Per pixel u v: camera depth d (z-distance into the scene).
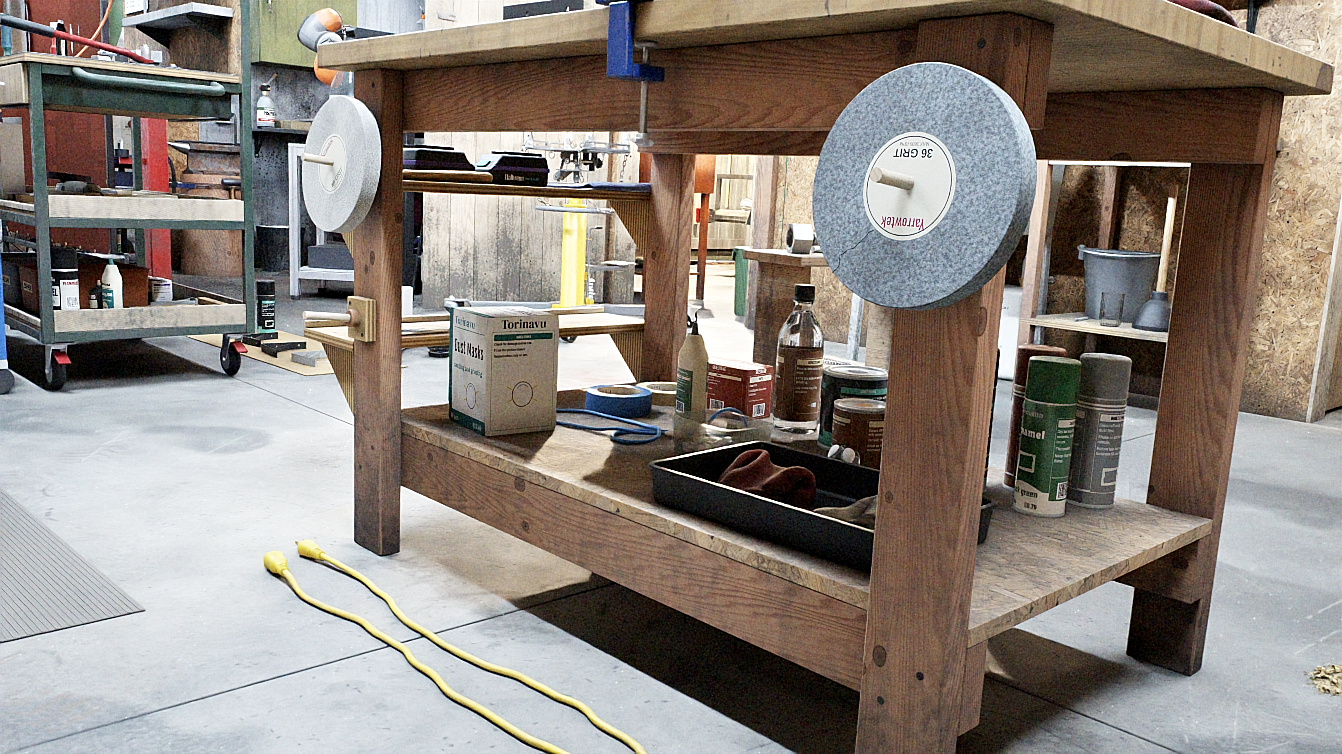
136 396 2.841
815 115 1.077
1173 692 1.396
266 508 1.959
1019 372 1.477
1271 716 1.342
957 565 0.964
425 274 4.926
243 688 1.276
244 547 1.751
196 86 2.846
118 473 2.131
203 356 3.491
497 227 5.137
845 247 0.940
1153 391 3.660
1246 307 1.363
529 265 5.294
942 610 0.973
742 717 1.269
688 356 1.752
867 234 0.923
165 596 1.536
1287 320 3.343
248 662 1.344
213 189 6.004
